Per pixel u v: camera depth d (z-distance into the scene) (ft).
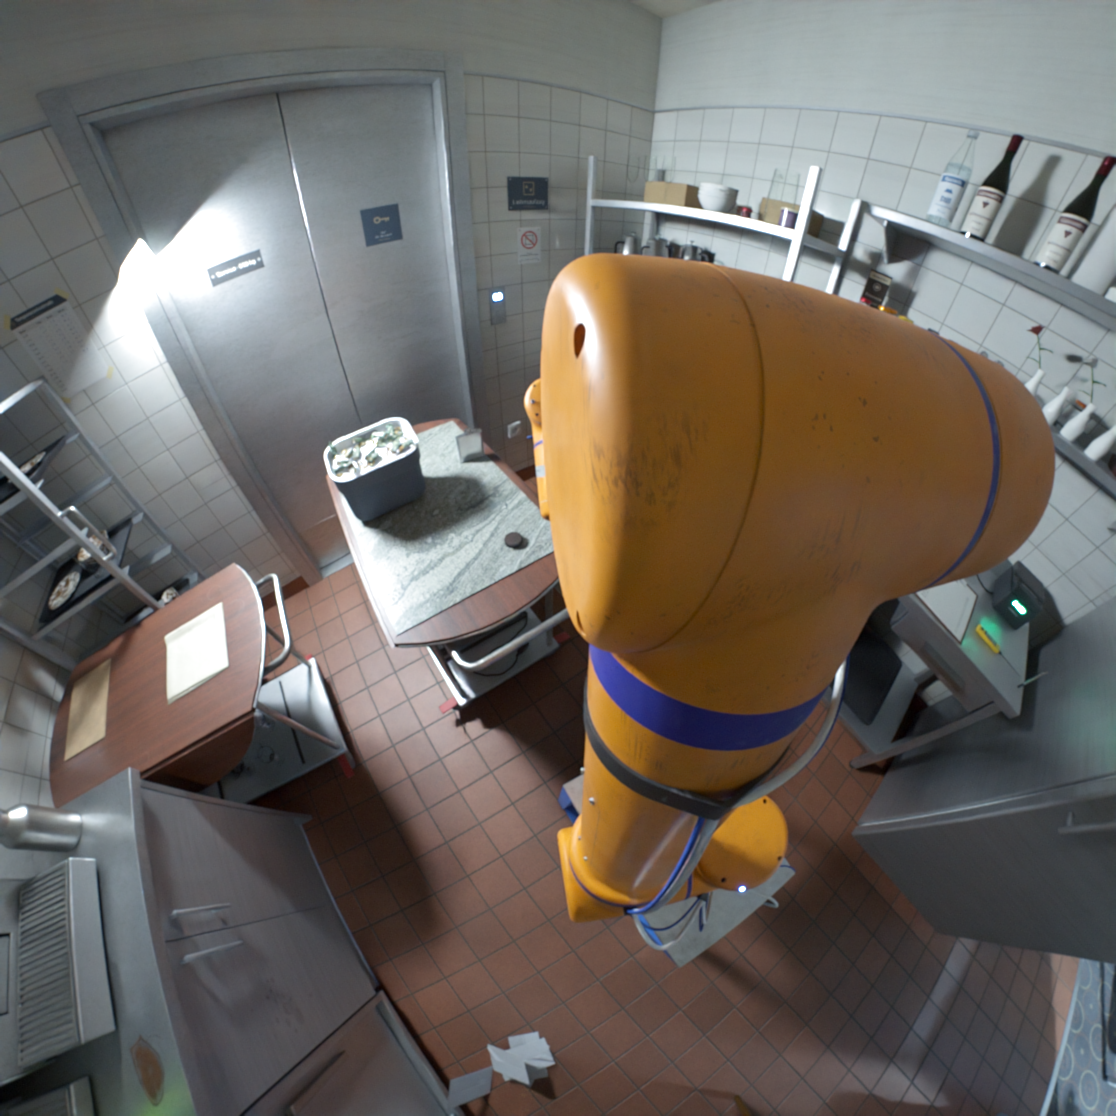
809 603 0.305
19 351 1.338
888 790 3.529
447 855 3.671
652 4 1.867
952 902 2.102
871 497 0.239
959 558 0.314
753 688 0.377
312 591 5.979
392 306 4.123
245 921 1.662
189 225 1.943
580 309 0.233
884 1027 1.804
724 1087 1.741
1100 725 1.190
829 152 2.211
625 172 3.960
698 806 0.523
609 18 2.001
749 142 2.764
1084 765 1.152
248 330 3.146
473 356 5.151
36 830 0.830
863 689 4.213
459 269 4.040
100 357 1.976
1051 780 1.356
